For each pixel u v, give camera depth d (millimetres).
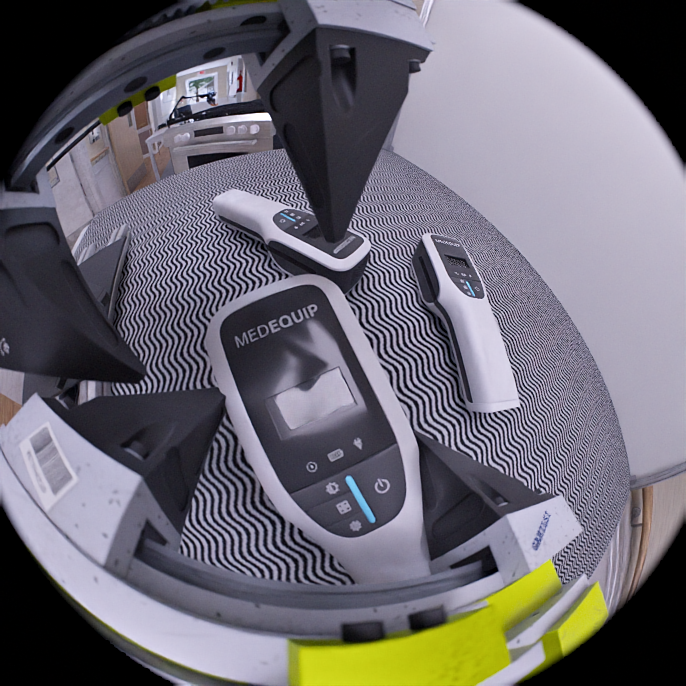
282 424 80
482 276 321
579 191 212
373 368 91
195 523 126
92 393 126
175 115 3274
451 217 401
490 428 206
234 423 78
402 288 275
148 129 2113
